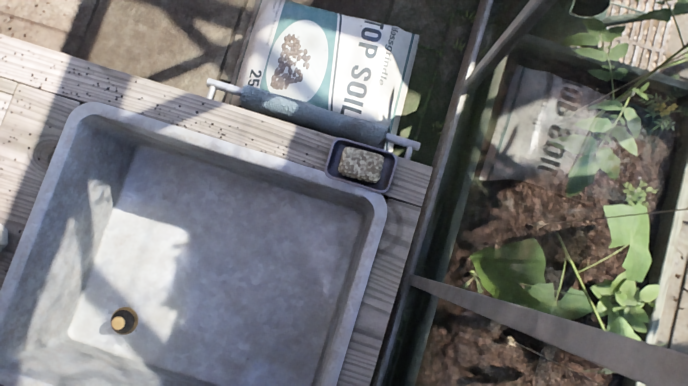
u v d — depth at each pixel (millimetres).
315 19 1471
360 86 1439
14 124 703
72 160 710
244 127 707
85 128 718
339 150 700
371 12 1593
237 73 1522
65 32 1570
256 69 1441
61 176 696
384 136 764
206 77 1562
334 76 1439
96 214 830
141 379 775
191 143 700
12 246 683
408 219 695
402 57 1530
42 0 1583
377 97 1445
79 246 807
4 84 710
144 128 701
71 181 725
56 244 737
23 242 679
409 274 1351
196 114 709
